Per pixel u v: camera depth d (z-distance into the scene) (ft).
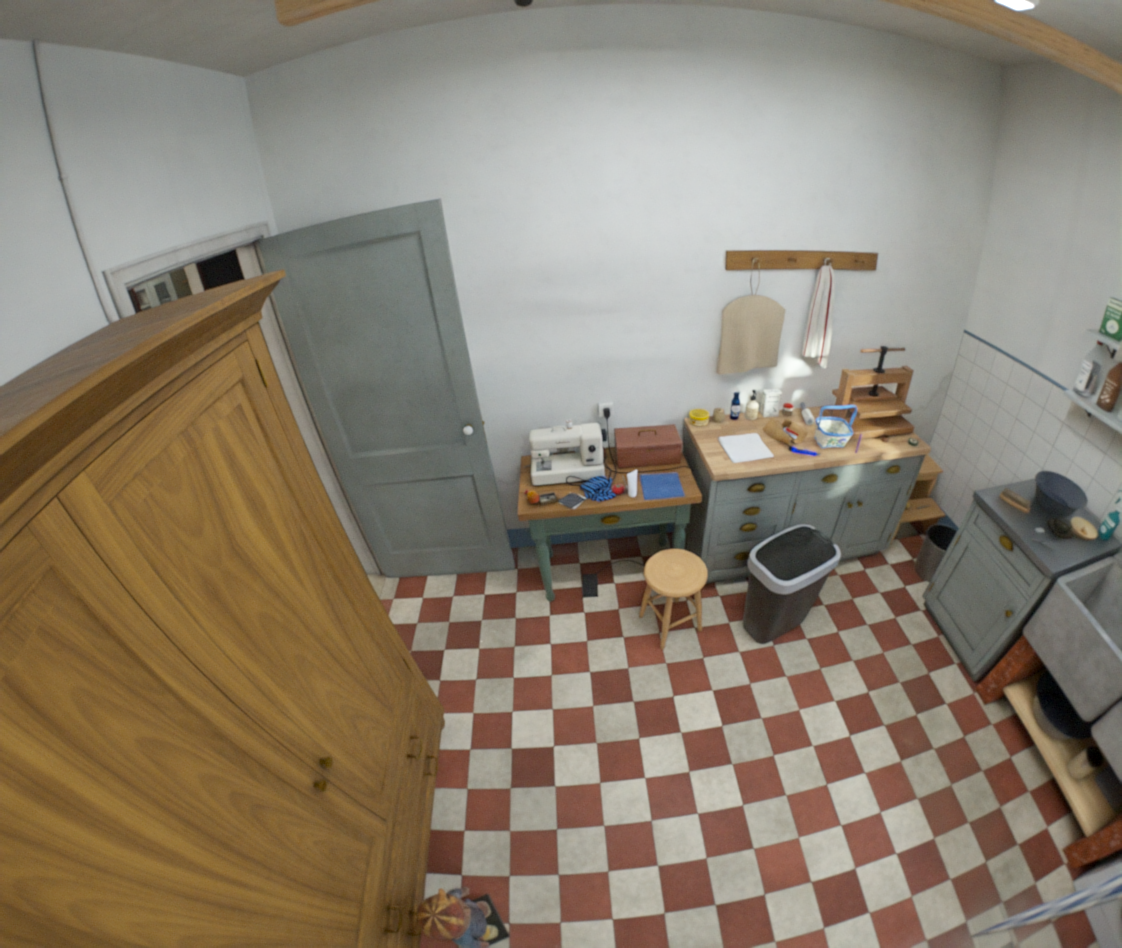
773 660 7.195
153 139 3.506
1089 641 3.595
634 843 5.041
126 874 1.215
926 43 4.749
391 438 7.767
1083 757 3.535
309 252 5.945
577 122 5.791
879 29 4.706
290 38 4.133
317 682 3.531
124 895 1.140
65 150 2.430
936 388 8.408
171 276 14.588
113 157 3.016
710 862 4.672
